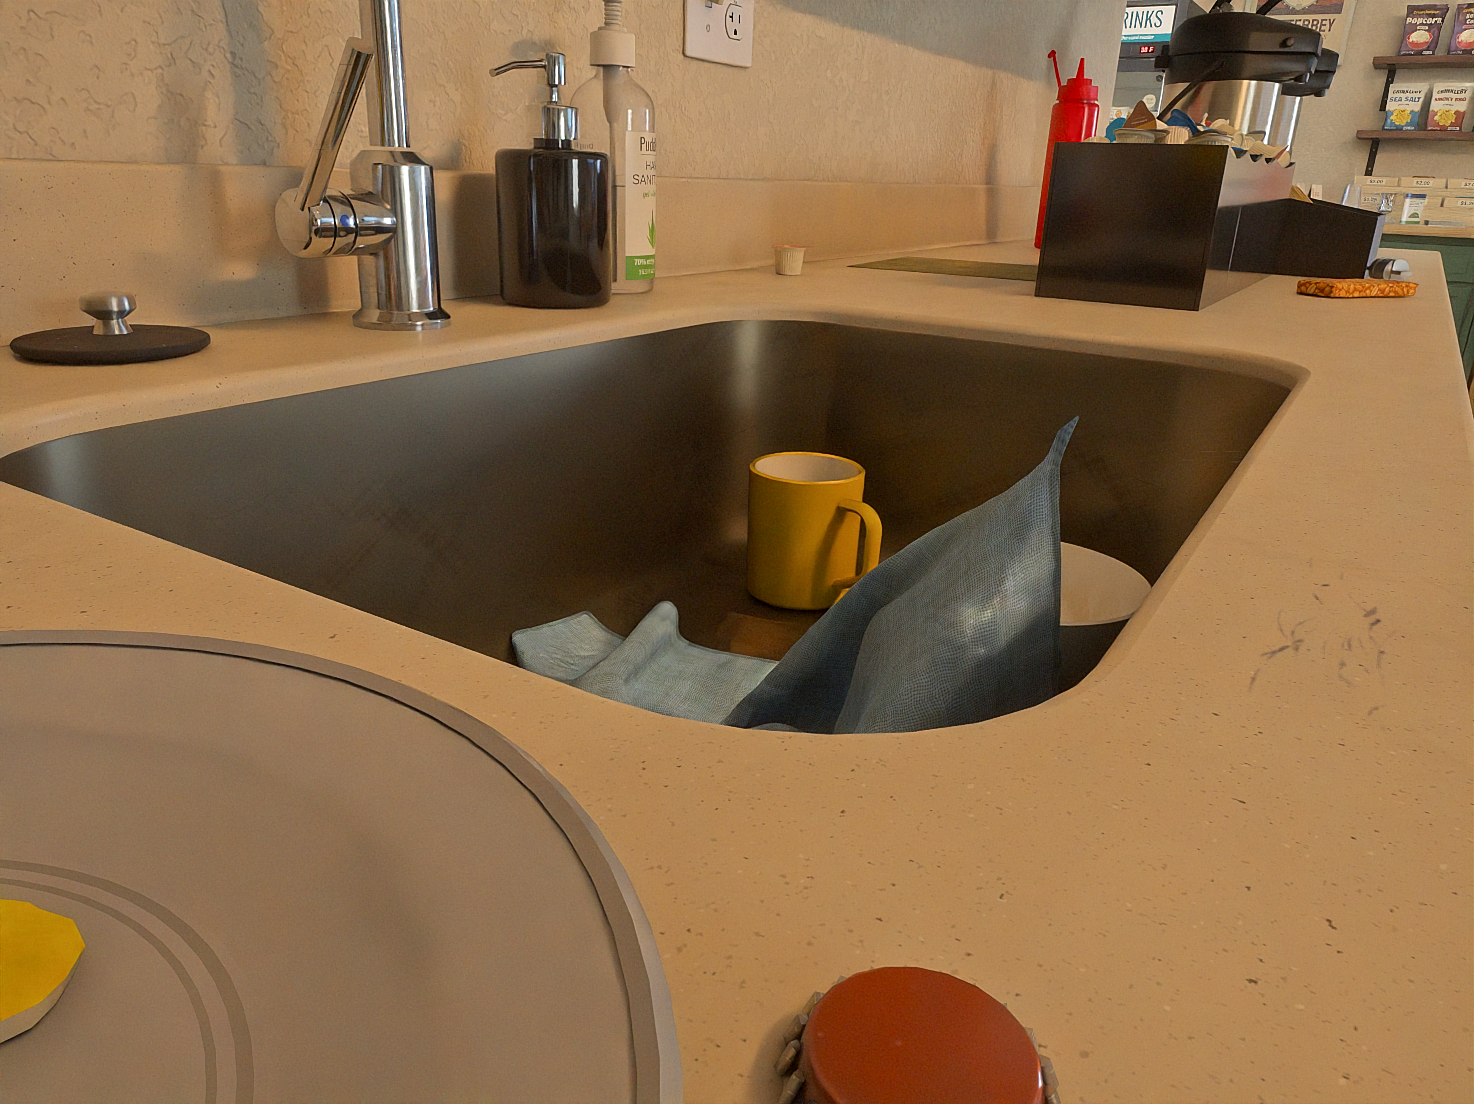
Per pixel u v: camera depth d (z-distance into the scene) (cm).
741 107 105.2
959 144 154.7
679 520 79.8
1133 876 15.3
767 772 17.6
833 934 13.9
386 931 11.7
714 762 17.9
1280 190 115.1
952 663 41.0
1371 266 119.6
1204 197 83.1
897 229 138.9
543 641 65.4
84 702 15.6
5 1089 10.5
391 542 56.4
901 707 41.3
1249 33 155.2
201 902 13.1
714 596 76.5
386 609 56.9
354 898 12.3
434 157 74.3
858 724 43.5
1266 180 103.7
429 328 61.9
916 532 81.2
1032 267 122.5
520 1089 9.3
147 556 25.9
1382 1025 12.7
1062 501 74.6
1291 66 156.3
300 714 15.3
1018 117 173.4
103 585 24.1
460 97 75.2
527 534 65.5
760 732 18.9
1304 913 14.7
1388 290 102.7
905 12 131.0
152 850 13.9
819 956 13.5
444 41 73.0
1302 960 13.8
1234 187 87.8
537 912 11.4
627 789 17.0
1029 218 184.4
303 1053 10.8
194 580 24.6
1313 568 28.1
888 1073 11.0
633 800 16.7
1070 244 89.5
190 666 16.4
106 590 23.8
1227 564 28.2
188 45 58.4
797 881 14.9
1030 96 176.2
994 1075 11.1
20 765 14.9
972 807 16.9
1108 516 73.1
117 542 26.8
